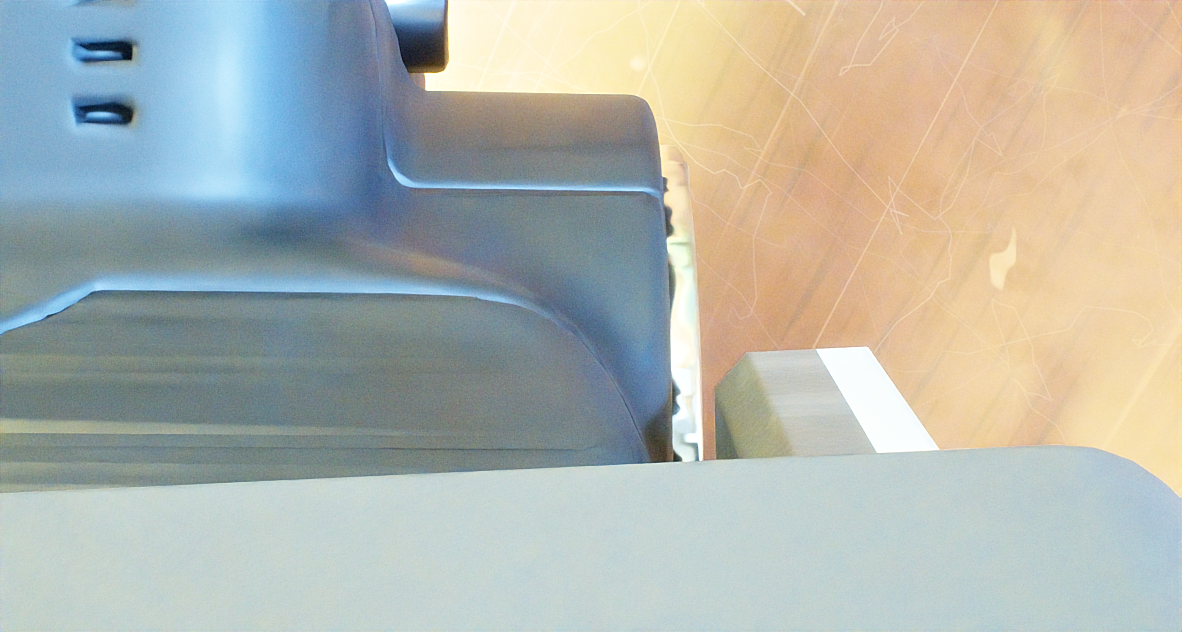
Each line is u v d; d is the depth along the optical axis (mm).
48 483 118
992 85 262
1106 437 269
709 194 287
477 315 132
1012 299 270
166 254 134
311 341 129
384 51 156
